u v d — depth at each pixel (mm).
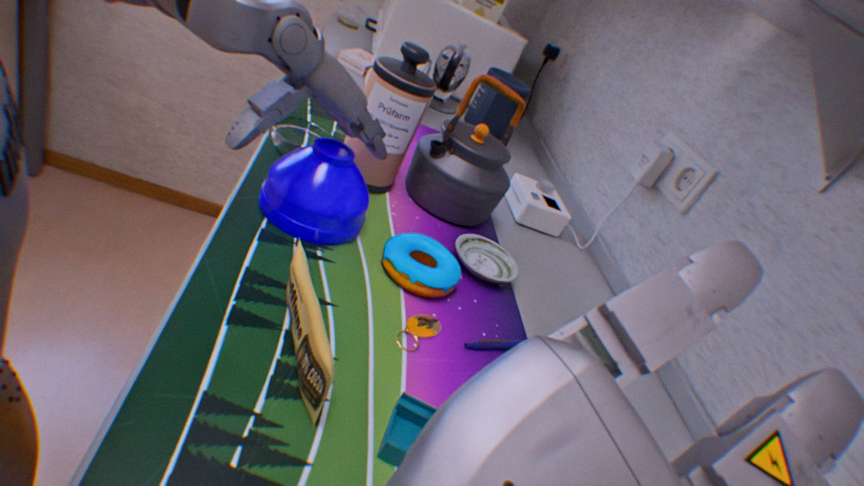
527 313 648
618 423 141
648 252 799
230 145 478
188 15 388
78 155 1747
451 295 601
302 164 546
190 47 1565
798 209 587
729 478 149
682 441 577
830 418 169
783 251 588
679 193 764
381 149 595
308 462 359
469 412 137
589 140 1081
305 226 548
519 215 847
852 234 523
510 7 1557
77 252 1514
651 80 940
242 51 400
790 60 664
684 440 580
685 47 878
